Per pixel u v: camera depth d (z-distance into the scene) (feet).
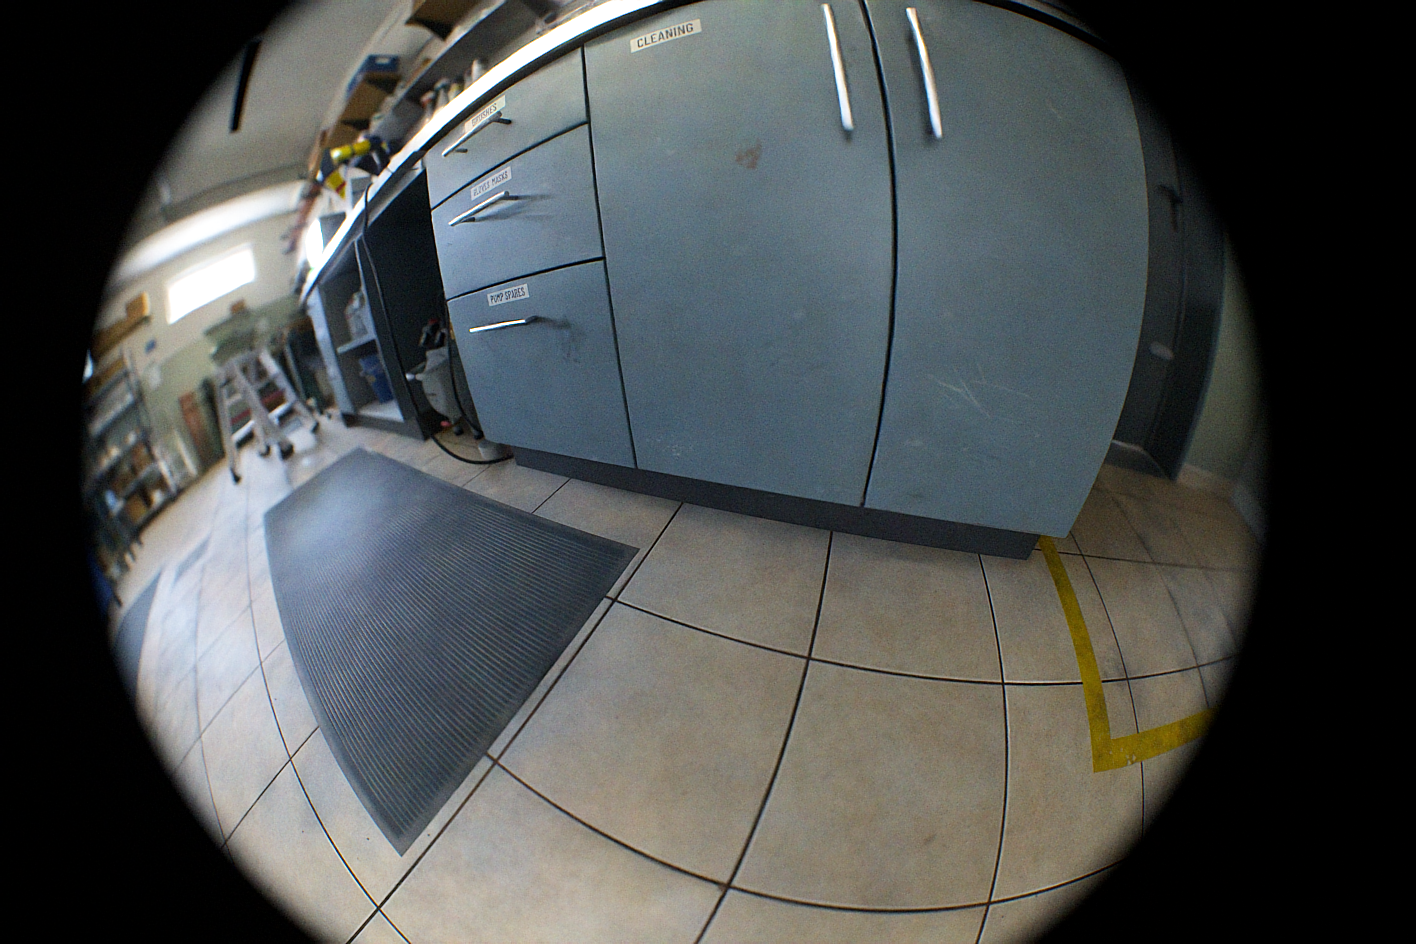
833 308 1.201
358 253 2.441
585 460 2.576
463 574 1.880
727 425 1.669
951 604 1.366
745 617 1.555
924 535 1.703
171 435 3.605
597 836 0.748
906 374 1.190
